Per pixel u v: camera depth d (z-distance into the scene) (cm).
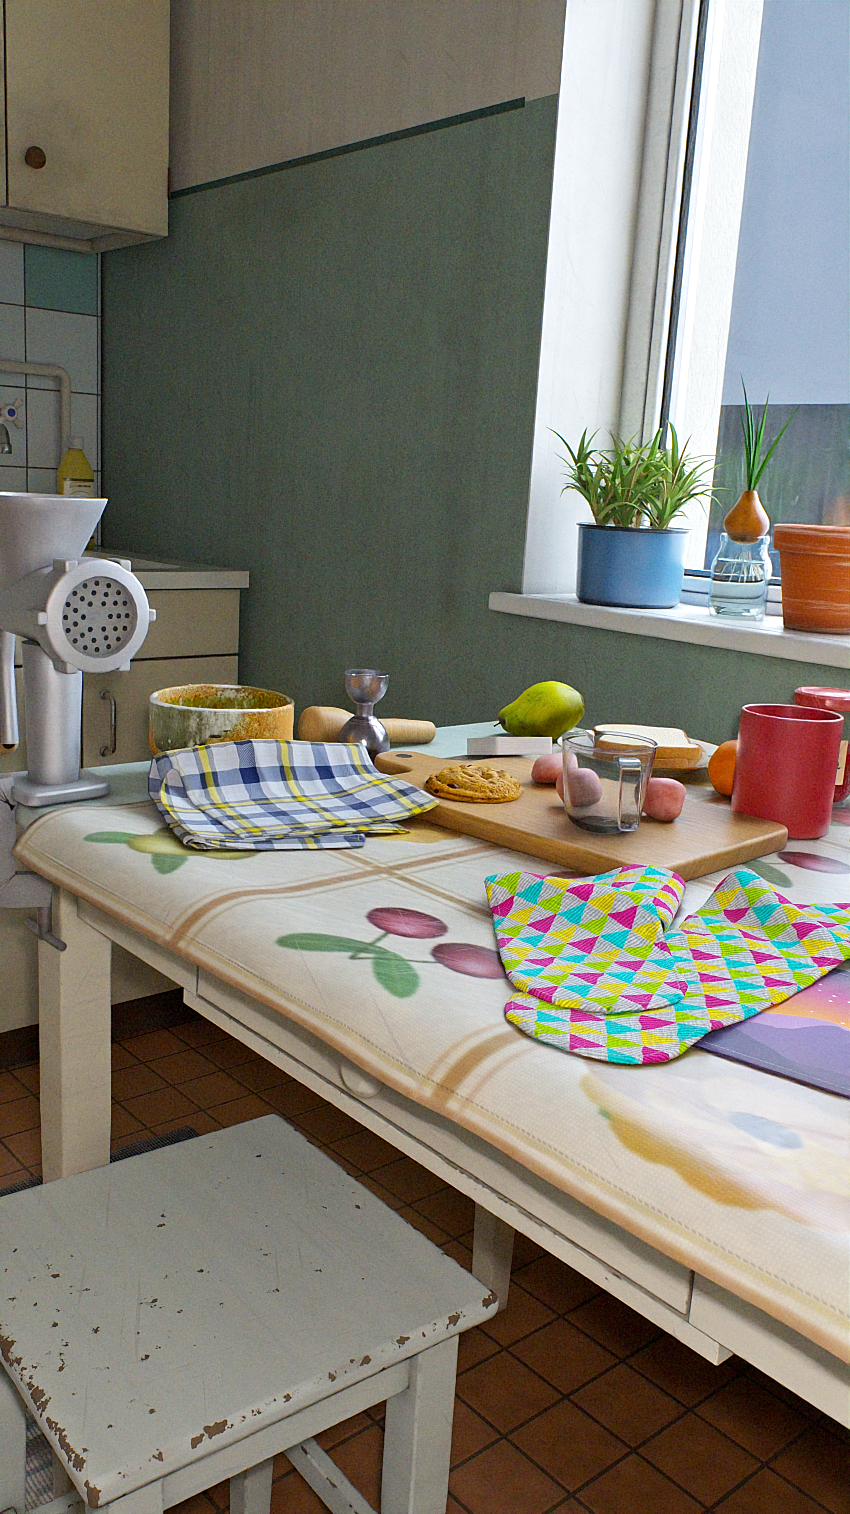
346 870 85.2
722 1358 56.6
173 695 110.6
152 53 212.7
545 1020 61.6
